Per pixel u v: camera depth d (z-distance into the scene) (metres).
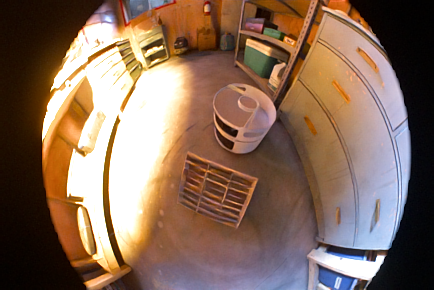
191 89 0.757
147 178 0.450
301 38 0.167
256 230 0.404
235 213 0.396
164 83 0.821
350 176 0.160
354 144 0.133
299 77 0.331
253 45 0.599
